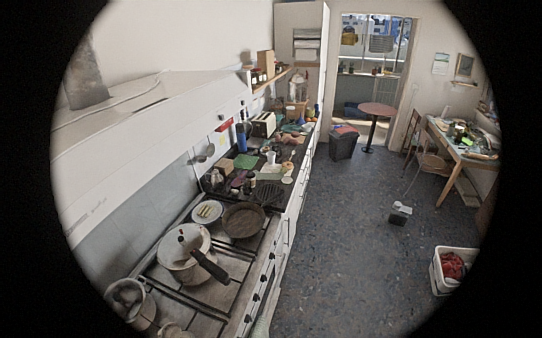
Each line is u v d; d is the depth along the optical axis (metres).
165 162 0.441
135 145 0.372
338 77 4.702
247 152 1.736
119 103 0.468
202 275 0.787
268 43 2.171
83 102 0.462
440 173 2.109
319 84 2.428
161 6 0.830
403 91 2.915
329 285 1.577
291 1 2.243
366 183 2.670
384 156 3.225
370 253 1.802
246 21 1.624
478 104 2.431
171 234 0.820
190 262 0.721
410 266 1.647
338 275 1.646
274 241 1.118
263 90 2.218
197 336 0.662
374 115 2.798
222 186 1.317
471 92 2.476
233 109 0.704
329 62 2.965
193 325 0.698
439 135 2.403
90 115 0.406
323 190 2.583
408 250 1.788
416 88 2.740
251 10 1.671
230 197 1.272
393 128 3.265
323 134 3.622
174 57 0.980
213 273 0.681
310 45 2.139
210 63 1.274
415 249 1.788
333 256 1.804
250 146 1.771
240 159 1.630
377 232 1.999
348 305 1.427
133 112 0.397
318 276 1.650
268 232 1.092
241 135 1.633
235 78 0.746
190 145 0.516
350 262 1.741
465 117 2.682
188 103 0.520
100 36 0.603
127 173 0.351
